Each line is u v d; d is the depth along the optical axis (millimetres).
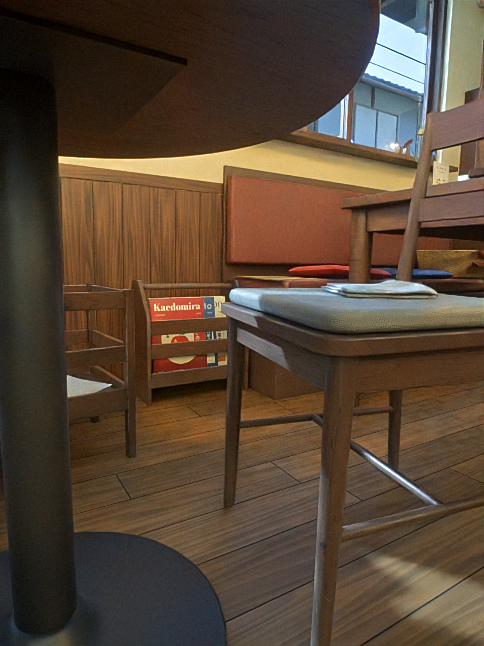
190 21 319
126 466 1004
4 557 662
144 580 615
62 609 490
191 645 515
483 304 547
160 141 647
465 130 794
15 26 318
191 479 951
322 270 1652
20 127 401
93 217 1500
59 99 466
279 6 298
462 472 1004
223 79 422
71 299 916
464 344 498
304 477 970
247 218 1744
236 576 657
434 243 2397
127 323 997
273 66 391
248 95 462
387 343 454
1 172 404
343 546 732
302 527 784
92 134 616
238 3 296
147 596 584
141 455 1063
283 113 515
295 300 547
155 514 815
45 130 418
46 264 433
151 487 913
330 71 399
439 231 1576
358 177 2127
